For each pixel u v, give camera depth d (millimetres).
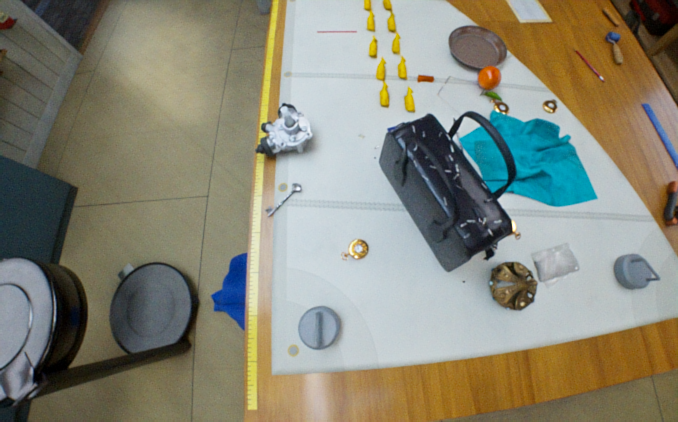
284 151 721
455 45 851
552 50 862
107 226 1467
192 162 1608
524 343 559
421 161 496
